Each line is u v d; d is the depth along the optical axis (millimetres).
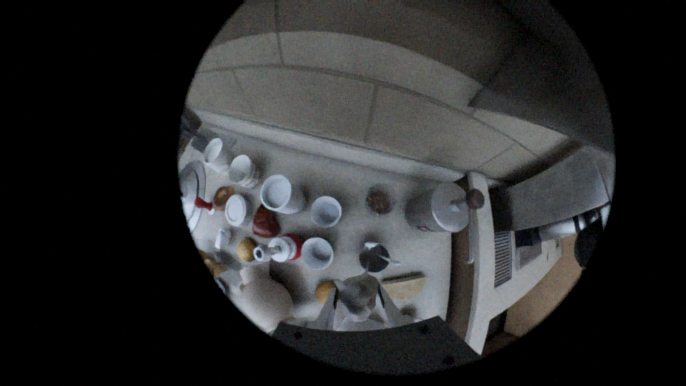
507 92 141
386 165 443
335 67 190
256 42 114
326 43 151
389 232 384
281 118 302
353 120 303
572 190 178
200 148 217
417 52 164
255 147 358
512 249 482
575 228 228
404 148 383
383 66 189
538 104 95
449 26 123
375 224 385
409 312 255
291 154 403
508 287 359
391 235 381
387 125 309
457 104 236
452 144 344
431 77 197
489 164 412
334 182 411
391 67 190
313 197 365
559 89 66
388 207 418
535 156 333
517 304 698
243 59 131
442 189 306
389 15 120
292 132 343
